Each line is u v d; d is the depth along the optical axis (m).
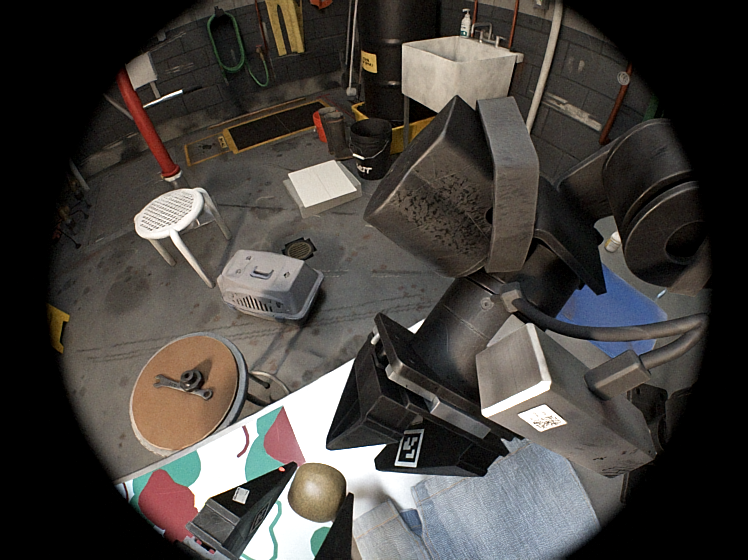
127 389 1.326
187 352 0.793
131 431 1.201
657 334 0.078
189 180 2.433
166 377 0.748
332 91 3.490
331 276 1.714
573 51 1.360
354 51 3.304
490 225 0.129
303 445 0.391
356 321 1.526
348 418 0.206
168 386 0.727
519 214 0.117
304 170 2.201
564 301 0.155
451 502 0.340
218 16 2.395
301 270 1.370
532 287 0.148
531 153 0.108
